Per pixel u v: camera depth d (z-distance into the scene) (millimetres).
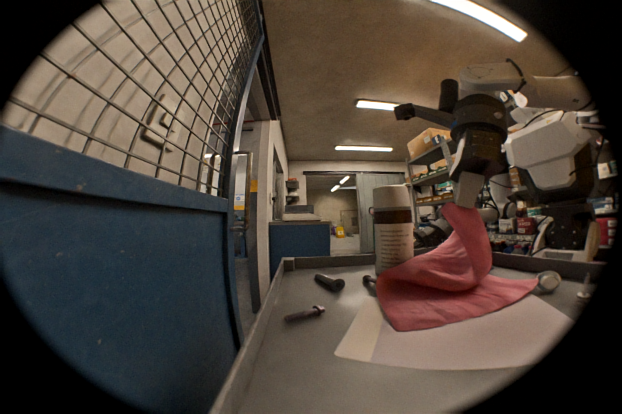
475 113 153
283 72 1329
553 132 183
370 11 597
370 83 1452
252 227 1262
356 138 2829
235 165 432
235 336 315
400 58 1040
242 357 60
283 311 157
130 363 65
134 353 77
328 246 1305
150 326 118
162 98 221
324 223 1341
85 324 53
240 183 3846
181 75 257
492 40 513
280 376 61
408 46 879
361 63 1176
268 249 1277
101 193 97
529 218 511
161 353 108
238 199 3768
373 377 54
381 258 255
